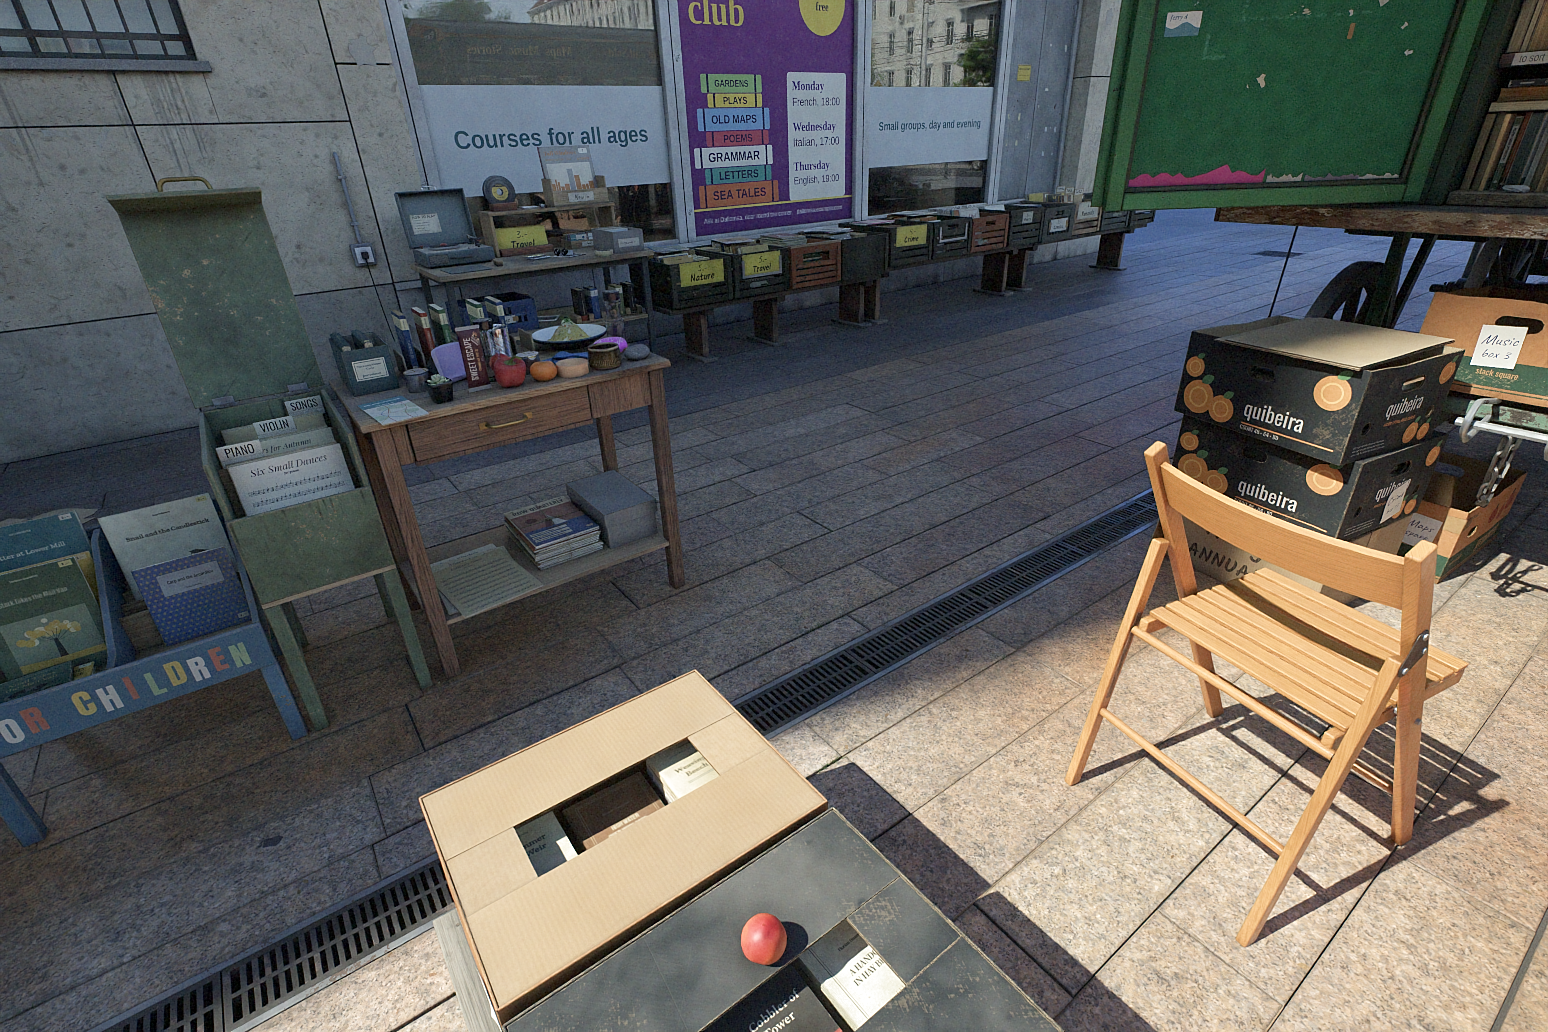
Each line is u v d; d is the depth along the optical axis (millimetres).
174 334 1831
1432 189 1981
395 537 2238
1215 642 1359
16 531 1728
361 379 1868
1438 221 1888
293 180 3954
